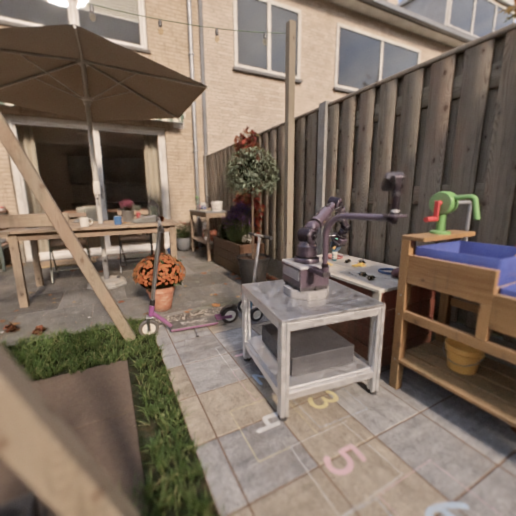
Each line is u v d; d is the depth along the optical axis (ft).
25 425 1.535
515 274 3.678
